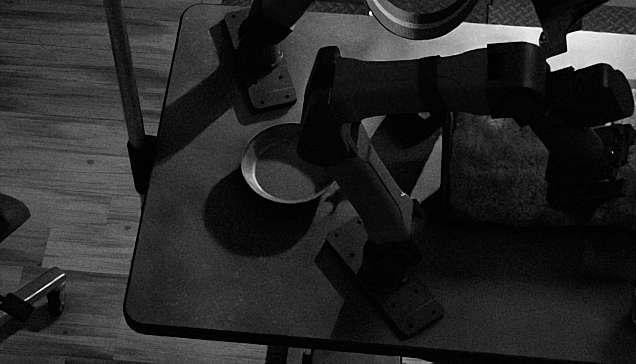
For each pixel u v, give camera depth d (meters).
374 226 1.947
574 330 2.054
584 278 2.101
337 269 2.112
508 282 2.098
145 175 2.263
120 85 2.089
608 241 2.135
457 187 2.024
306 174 2.198
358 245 2.121
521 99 1.667
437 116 2.218
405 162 2.215
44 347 2.899
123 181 3.119
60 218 3.068
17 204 2.474
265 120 2.261
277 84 2.286
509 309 2.073
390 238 1.955
